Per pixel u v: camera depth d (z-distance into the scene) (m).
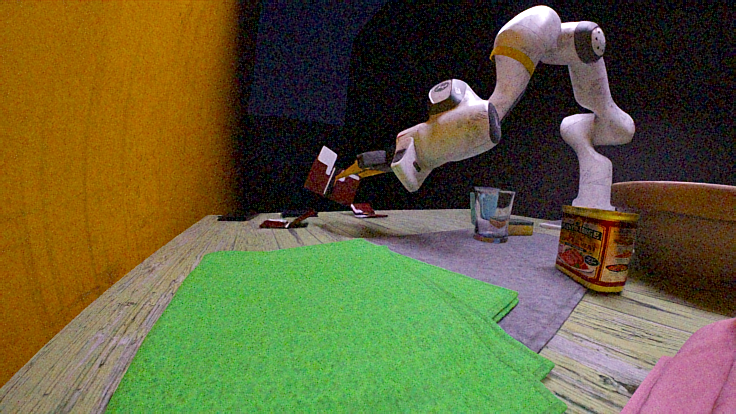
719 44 0.567
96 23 0.076
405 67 3.666
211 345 0.086
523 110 2.073
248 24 1.151
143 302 0.115
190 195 0.507
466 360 0.102
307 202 5.475
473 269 0.261
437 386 0.084
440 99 0.371
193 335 0.089
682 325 0.105
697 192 0.132
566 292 0.189
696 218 0.138
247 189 4.583
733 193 0.099
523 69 0.396
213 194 0.848
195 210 0.559
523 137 2.109
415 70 3.447
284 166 5.022
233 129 1.458
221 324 0.107
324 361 0.090
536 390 0.079
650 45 0.996
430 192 3.301
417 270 0.222
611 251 0.174
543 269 0.259
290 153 5.059
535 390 0.079
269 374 0.076
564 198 1.814
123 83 0.149
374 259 0.239
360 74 5.178
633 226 0.166
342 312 0.131
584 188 0.613
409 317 0.132
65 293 0.079
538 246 0.385
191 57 0.360
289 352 0.091
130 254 0.198
